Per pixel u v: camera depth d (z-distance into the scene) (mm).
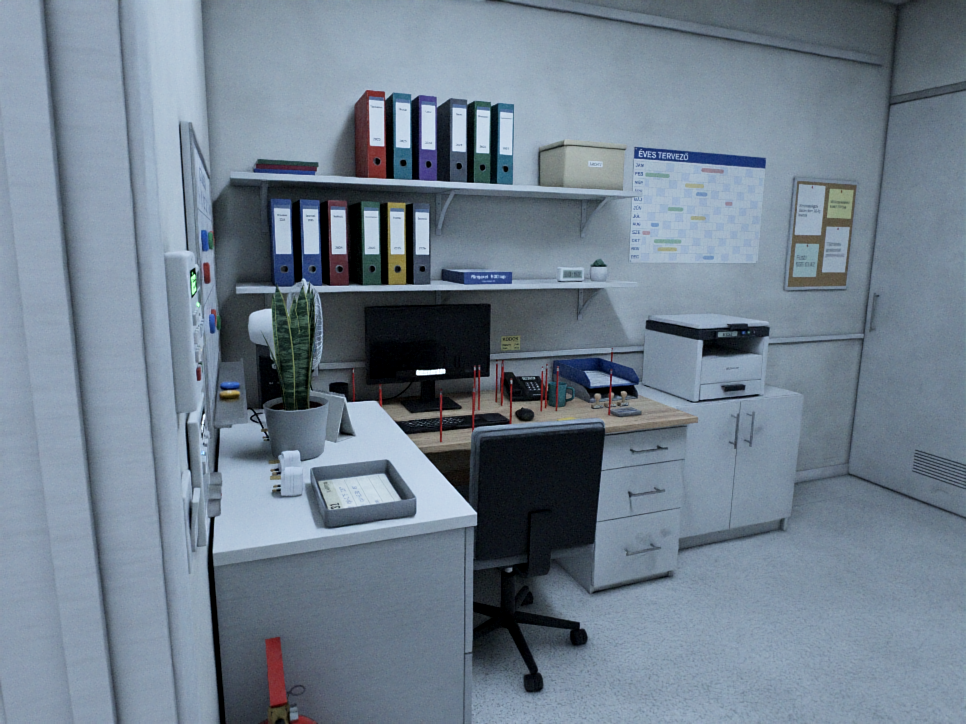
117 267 460
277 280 2306
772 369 3650
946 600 2576
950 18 3289
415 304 2808
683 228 3256
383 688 1189
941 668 2152
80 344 460
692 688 2053
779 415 3035
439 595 1198
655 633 2347
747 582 2712
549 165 2783
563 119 2915
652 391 3100
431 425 2343
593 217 3058
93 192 447
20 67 410
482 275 2577
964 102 3258
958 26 3255
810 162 3495
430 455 2894
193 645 570
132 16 443
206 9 2324
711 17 3109
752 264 3465
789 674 2122
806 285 3621
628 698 2005
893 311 3689
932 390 3500
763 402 2982
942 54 3339
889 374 3733
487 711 1943
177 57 987
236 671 1079
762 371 2999
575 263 3065
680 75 3101
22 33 407
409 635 1190
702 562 2883
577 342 3144
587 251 3078
